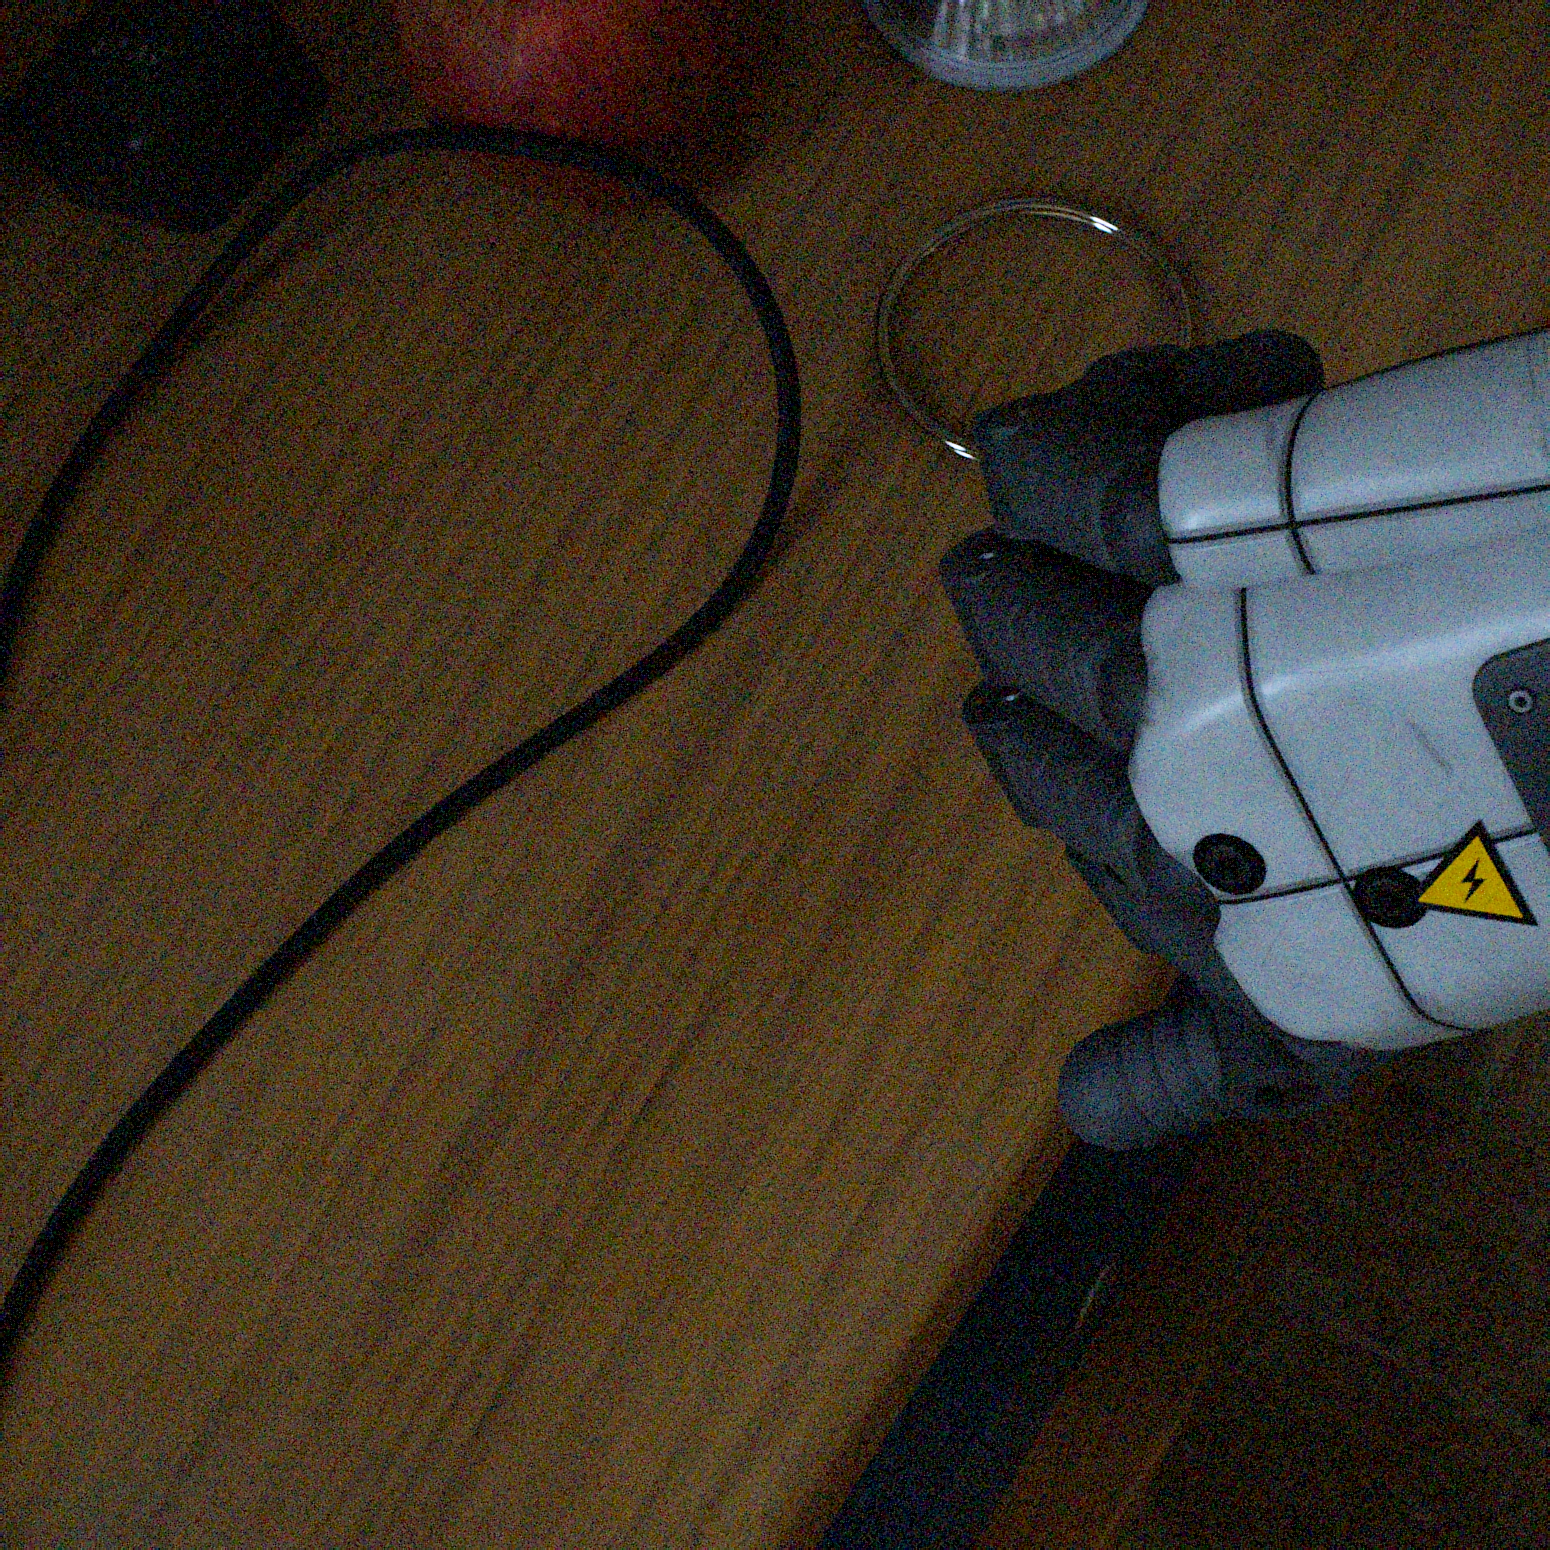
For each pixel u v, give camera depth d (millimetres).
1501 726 421
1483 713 421
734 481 645
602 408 653
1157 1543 1395
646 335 658
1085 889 611
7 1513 583
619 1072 605
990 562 484
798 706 628
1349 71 668
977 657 491
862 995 607
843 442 646
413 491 649
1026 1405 1163
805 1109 600
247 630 641
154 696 637
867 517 640
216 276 654
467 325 661
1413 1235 1433
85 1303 596
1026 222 661
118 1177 604
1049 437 459
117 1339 593
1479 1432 1401
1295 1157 1240
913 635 631
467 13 621
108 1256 599
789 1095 601
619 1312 589
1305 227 656
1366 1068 493
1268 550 428
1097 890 503
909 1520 1114
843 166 668
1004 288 656
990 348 651
